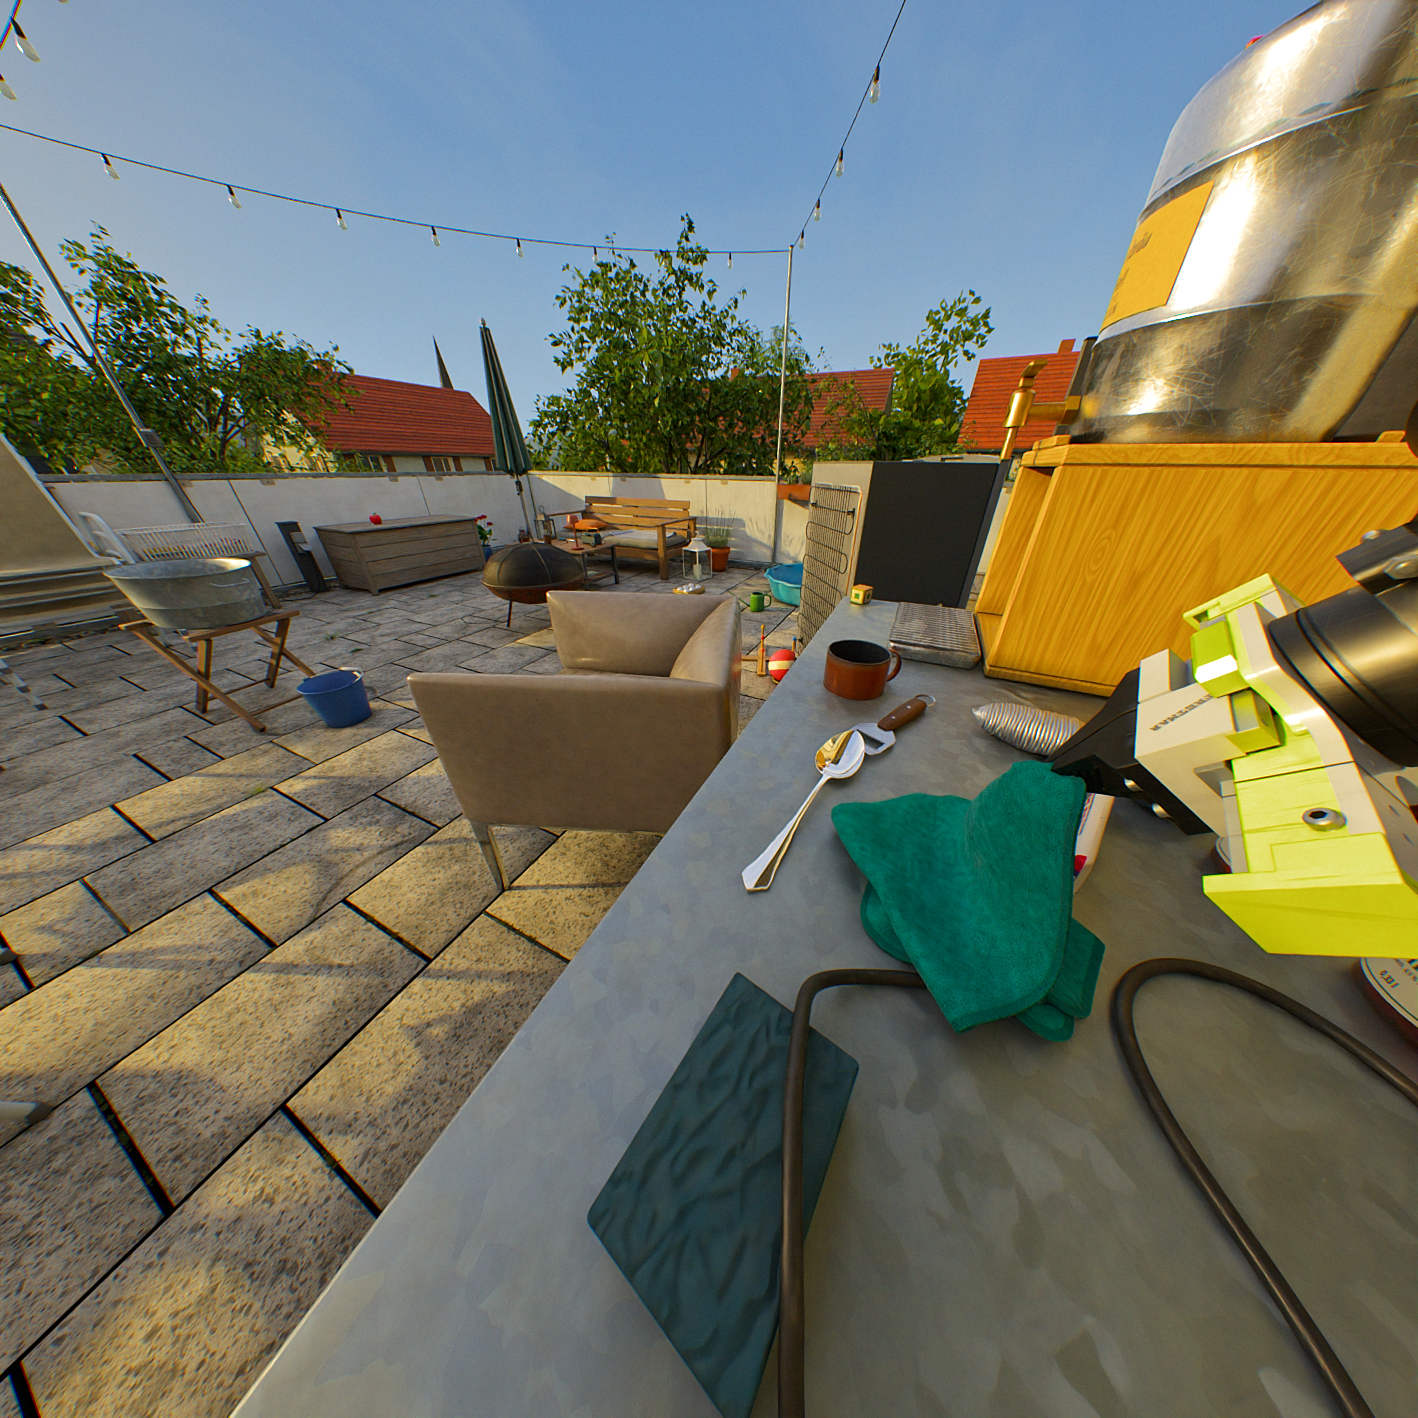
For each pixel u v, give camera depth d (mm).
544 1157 174
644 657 1368
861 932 259
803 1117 160
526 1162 173
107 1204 693
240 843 1346
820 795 367
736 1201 141
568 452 9060
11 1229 669
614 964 241
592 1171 171
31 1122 771
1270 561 409
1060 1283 148
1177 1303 145
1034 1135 181
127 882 1218
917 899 257
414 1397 129
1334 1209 164
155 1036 901
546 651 2742
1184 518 421
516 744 909
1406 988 210
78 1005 945
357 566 3721
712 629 1140
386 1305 143
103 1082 828
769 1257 131
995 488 1385
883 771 397
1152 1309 144
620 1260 131
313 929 1102
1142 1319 142
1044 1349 137
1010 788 225
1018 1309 144
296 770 1665
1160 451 407
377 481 4280
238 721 1972
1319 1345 134
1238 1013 223
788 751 423
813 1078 170
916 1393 130
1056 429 2162
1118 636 487
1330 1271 151
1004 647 543
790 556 4775
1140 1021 219
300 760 1721
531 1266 150
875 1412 128
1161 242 403
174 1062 857
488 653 2703
